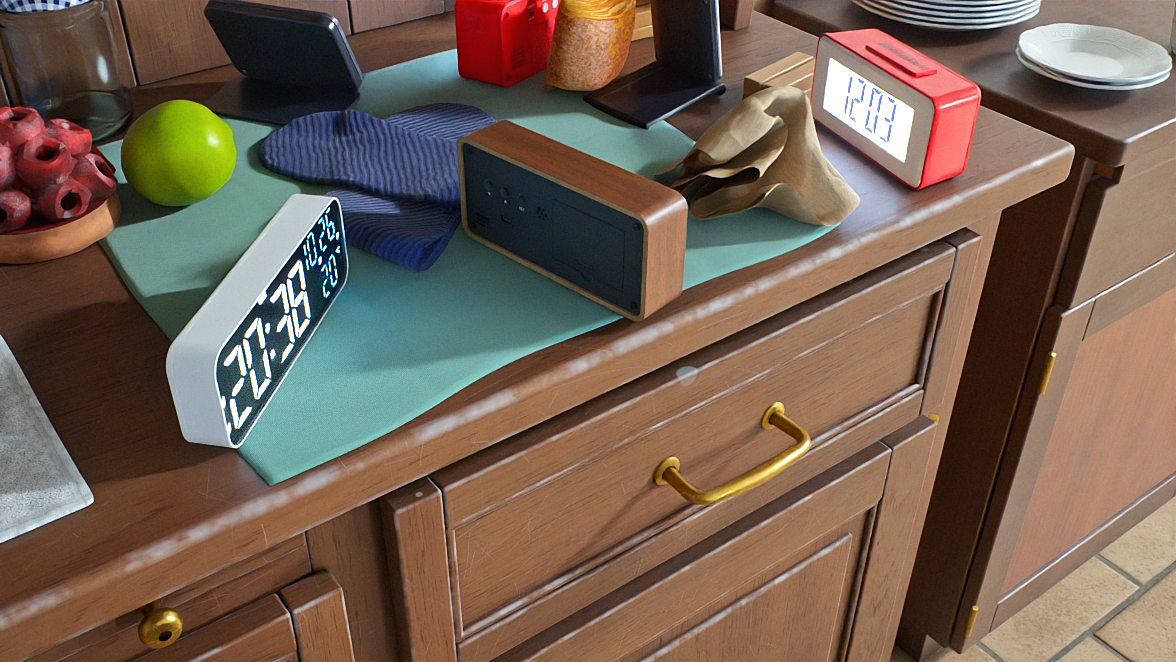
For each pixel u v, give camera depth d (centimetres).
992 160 82.0
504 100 89.7
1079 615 163.6
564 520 71.5
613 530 75.3
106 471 55.2
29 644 49.3
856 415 87.1
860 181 79.3
